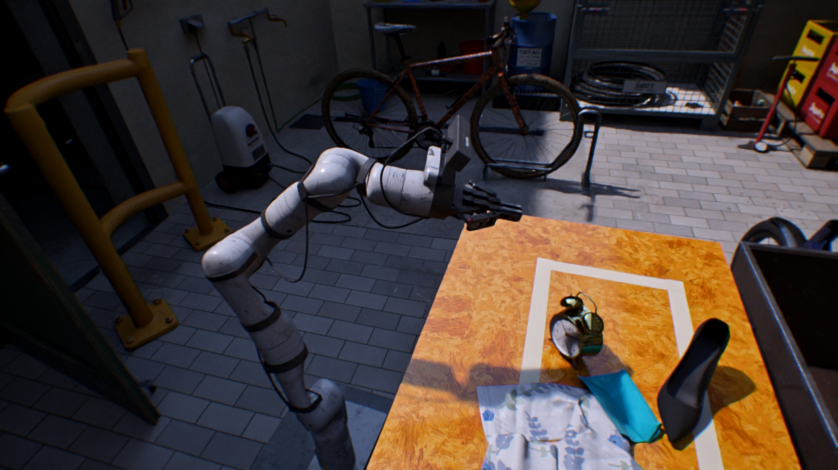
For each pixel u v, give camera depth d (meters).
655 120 3.719
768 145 3.222
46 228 2.808
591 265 1.184
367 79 4.175
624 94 3.587
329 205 0.738
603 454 0.767
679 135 3.471
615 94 3.597
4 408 1.770
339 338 1.982
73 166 3.133
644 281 1.126
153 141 2.683
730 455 0.772
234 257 0.846
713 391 0.871
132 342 1.971
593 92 3.950
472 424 0.838
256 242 0.890
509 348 0.977
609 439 0.789
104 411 1.739
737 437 0.796
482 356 0.963
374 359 1.881
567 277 1.151
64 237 2.718
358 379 1.805
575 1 3.884
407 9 4.368
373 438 1.283
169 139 2.246
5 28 2.835
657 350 0.955
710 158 3.153
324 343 1.963
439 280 2.258
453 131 0.700
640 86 3.448
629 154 3.256
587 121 3.765
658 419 0.830
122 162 2.561
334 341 1.969
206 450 1.593
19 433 1.680
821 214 2.563
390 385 1.776
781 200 2.694
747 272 1.251
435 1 3.887
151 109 2.151
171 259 2.495
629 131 3.570
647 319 1.025
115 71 1.971
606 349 0.963
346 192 0.721
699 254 1.200
